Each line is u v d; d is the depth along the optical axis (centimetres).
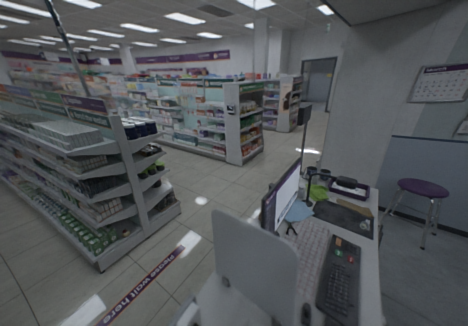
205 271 195.4
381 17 205.9
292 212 134.5
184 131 482.3
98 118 190.0
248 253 74.8
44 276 208.3
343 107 252.9
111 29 757.9
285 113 592.6
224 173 377.8
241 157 390.1
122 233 215.7
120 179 211.5
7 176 361.0
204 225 250.8
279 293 71.7
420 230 243.5
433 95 210.1
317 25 788.7
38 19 722.0
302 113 147.3
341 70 241.8
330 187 154.8
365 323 81.1
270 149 488.0
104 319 169.2
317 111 906.5
